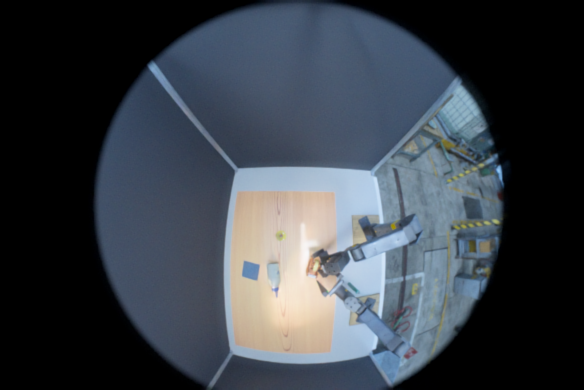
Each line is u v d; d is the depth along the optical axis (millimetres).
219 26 115
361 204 800
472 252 1179
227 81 280
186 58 163
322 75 284
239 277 679
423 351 922
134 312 129
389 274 1453
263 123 491
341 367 439
